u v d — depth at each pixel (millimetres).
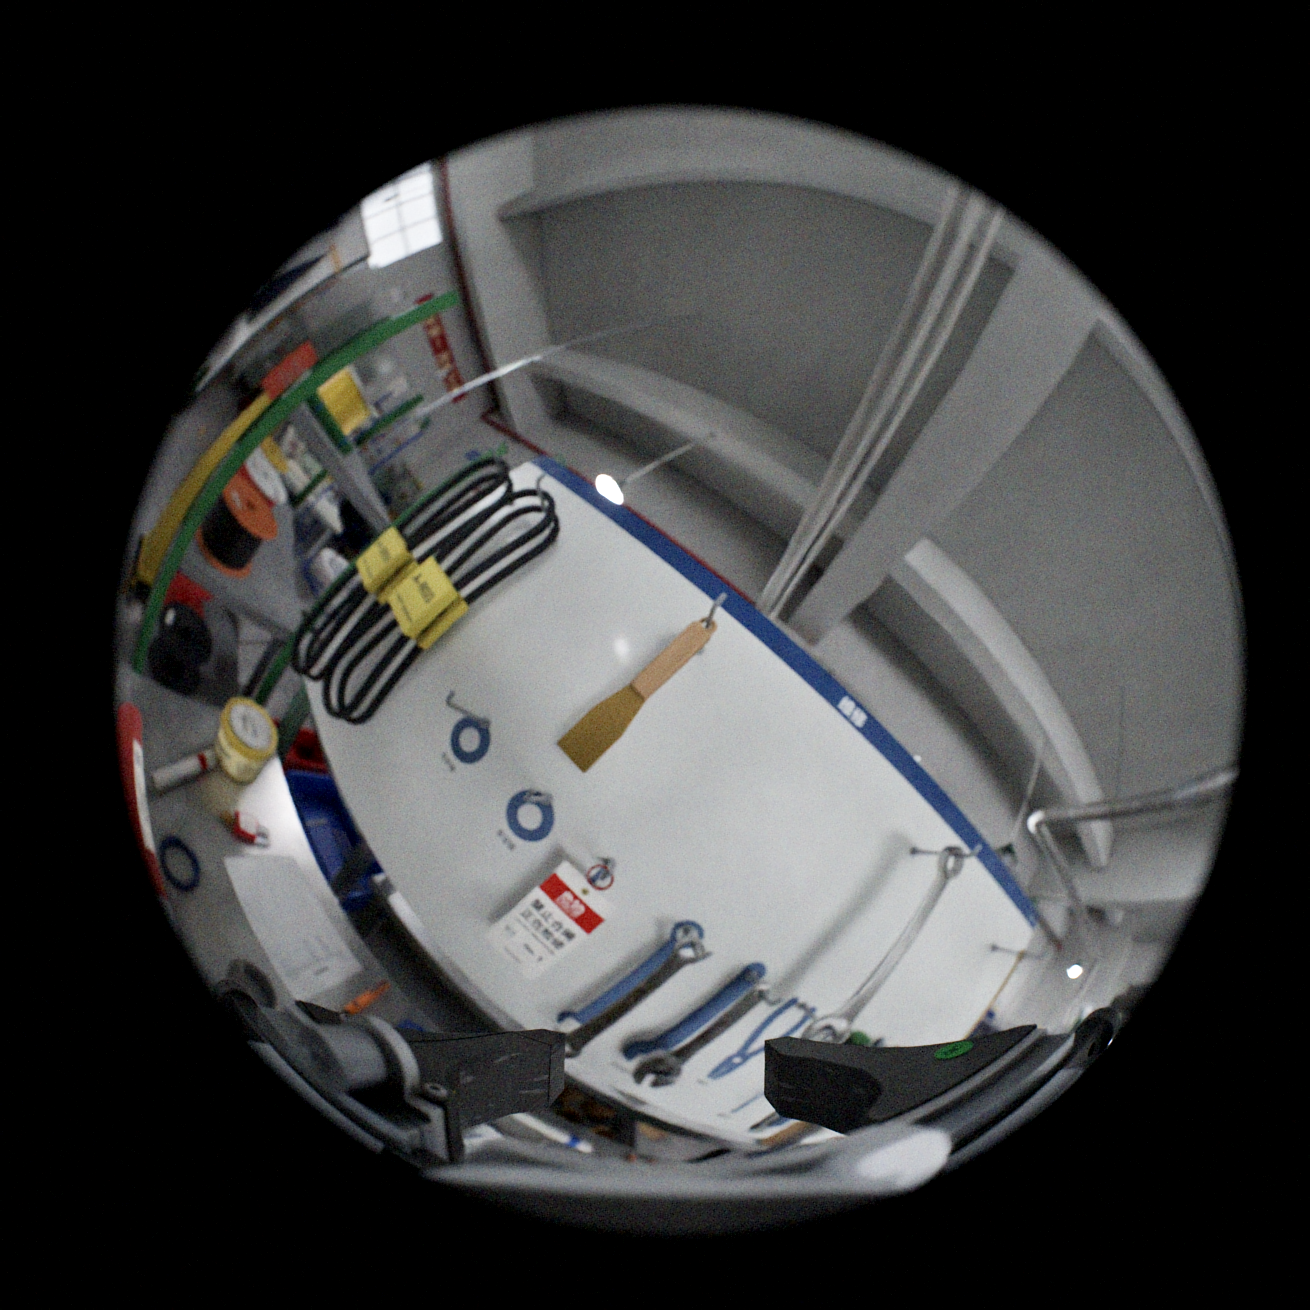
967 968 259
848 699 392
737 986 272
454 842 305
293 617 447
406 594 306
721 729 371
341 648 281
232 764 170
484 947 265
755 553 3546
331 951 172
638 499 3716
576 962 273
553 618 402
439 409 3590
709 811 341
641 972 275
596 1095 277
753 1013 258
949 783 2823
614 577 426
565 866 274
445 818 313
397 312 1606
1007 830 2632
